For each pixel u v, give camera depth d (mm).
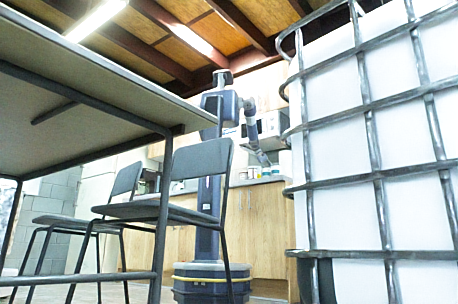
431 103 817
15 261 3959
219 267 1824
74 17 3110
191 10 3272
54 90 756
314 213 1007
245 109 2443
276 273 2273
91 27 2987
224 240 1270
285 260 2257
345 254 868
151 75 4485
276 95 2992
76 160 1401
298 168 1107
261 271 2351
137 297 2294
